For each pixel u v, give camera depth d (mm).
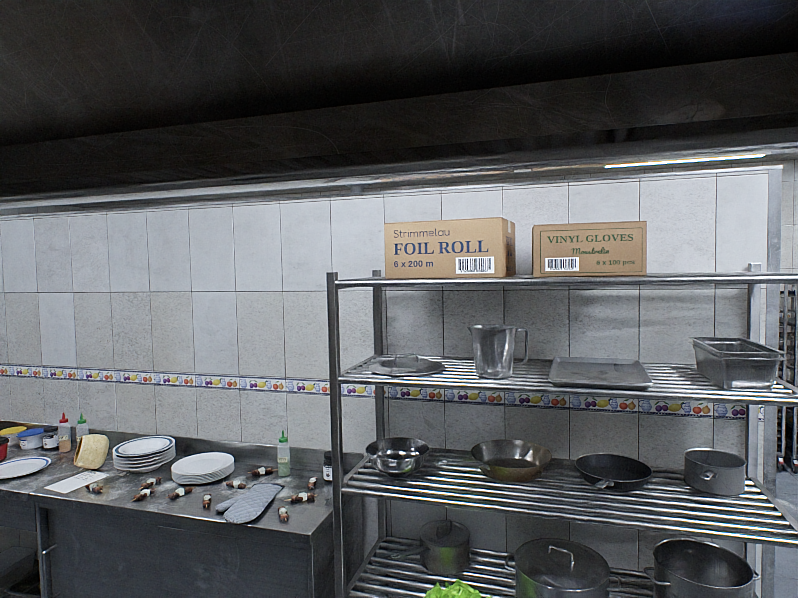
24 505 2280
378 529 2303
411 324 2253
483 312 2158
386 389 2305
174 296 2611
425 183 5785
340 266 2335
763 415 1881
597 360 1928
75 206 7173
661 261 1950
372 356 2212
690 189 1907
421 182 5709
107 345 2756
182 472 2285
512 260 1905
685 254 1925
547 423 2108
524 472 1818
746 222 1861
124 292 2704
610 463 1964
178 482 2261
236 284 2500
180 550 2050
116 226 2692
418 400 2264
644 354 1986
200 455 2482
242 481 2300
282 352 2448
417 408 2267
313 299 2385
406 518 2312
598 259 1629
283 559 1913
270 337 2462
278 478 2324
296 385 2436
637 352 1993
